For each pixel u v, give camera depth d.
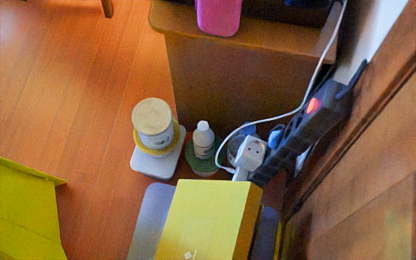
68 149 1.400
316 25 0.806
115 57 1.526
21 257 0.851
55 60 1.515
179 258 0.946
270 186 1.377
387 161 0.526
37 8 1.589
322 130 0.741
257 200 0.939
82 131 1.424
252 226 0.922
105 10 1.548
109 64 1.515
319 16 0.782
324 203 0.832
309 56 0.810
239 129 1.089
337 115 0.685
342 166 0.745
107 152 1.401
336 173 0.780
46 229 1.108
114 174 1.375
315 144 0.959
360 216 0.591
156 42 1.553
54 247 1.121
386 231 0.486
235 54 0.954
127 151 1.404
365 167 0.611
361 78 0.660
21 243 0.892
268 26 0.828
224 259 0.876
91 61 1.517
